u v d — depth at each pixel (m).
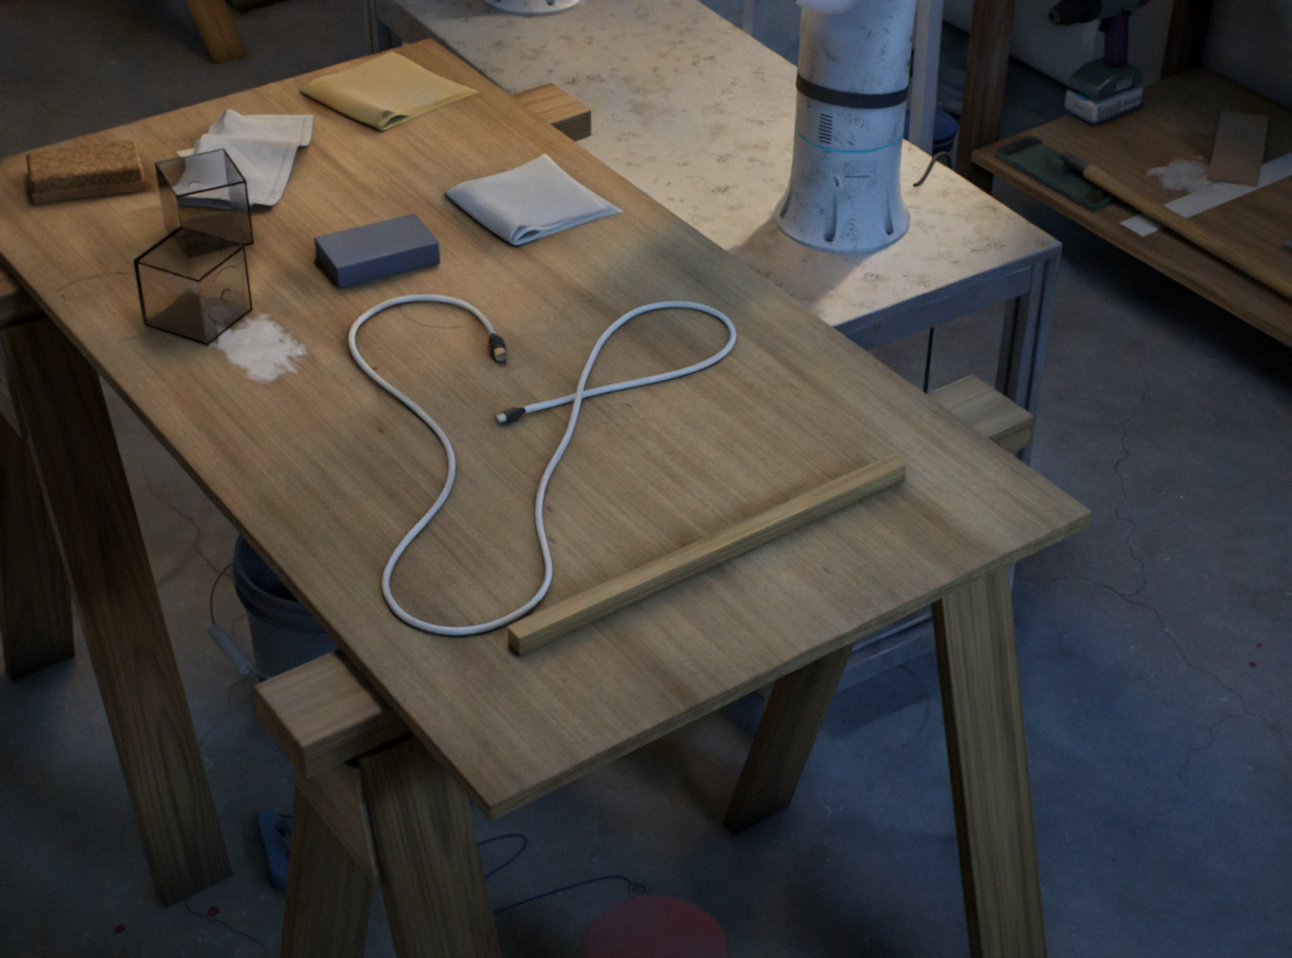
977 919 2.210
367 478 1.943
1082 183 3.515
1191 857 2.598
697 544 1.839
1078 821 2.642
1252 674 2.860
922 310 2.379
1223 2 3.818
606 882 2.555
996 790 2.174
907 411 2.033
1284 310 3.229
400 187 2.373
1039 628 2.930
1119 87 3.688
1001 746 2.161
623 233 2.297
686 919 2.296
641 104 2.721
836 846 2.604
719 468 1.958
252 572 2.749
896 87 2.346
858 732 2.763
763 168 2.589
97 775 2.696
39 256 2.248
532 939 2.485
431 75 2.582
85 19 4.447
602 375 2.079
